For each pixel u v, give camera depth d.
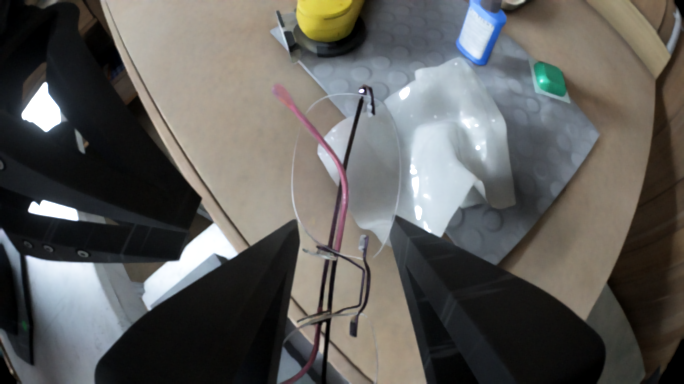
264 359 0.068
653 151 0.384
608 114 0.259
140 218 0.060
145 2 0.366
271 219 0.237
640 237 0.518
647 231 0.483
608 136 0.249
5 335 0.141
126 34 0.340
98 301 0.182
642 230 0.503
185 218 0.069
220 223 0.237
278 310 0.078
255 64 0.293
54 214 0.210
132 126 0.062
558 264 0.210
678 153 0.297
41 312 0.173
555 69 0.250
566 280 0.204
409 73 0.274
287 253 0.088
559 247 0.215
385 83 0.271
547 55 0.289
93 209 0.053
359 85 0.271
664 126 0.323
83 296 0.183
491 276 0.058
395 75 0.274
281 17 0.294
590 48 0.298
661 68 0.251
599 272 0.201
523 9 0.319
